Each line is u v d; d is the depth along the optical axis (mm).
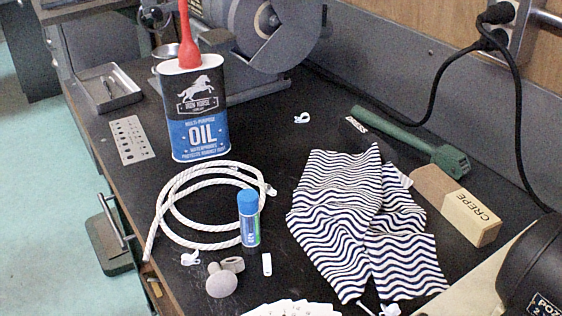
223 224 622
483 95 673
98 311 1526
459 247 574
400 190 663
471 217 570
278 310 504
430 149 713
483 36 557
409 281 526
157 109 887
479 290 498
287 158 744
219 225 621
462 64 688
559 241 389
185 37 637
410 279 528
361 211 572
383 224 585
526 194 654
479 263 550
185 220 618
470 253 565
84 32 1622
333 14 924
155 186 692
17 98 2876
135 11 1332
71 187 2095
